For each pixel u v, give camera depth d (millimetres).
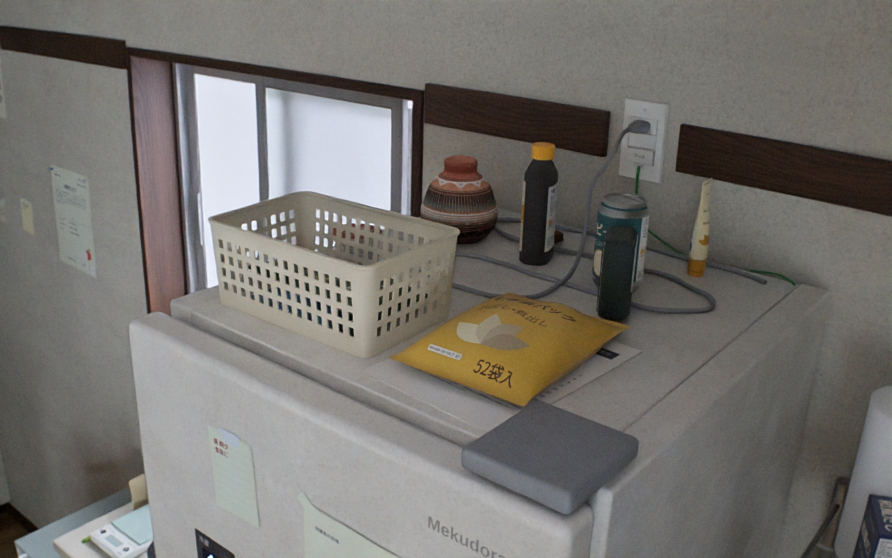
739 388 959
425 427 872
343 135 1917
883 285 1165
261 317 1067
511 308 972
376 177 1886
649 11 1282
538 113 1437
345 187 1954
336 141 1935
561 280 1180
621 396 908
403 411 886
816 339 1190
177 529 1121
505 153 1514
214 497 1038
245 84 2119
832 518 1213
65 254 2633
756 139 1217
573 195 1449
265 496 967
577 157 1426
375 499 846
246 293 1070
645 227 1138
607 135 1376
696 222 1206
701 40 1243
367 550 871
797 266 1238
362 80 1681
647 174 1346
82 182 2460
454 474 779
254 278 1050
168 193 2328
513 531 740
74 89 2367
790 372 1120
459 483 772
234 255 1059
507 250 1319
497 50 1470
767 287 1207
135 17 2101
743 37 1203
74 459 2992
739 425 996
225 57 1921
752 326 1075
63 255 2641
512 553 748
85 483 2985
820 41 1137
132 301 2446
